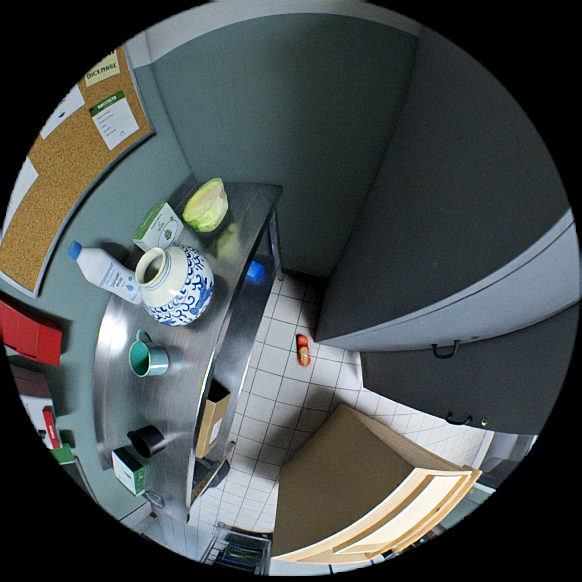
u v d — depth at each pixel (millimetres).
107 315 324
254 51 119
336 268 975
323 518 163
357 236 603
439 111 82
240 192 562
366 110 251
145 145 292
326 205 642
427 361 422
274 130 383
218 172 582
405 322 228
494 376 139
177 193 530
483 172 57
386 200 341
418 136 164
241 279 438
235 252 455
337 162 447
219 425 639
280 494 439
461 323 166
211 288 342
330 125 331
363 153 384
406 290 213
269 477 710
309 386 1045
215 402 577
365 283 414
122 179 278
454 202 114
